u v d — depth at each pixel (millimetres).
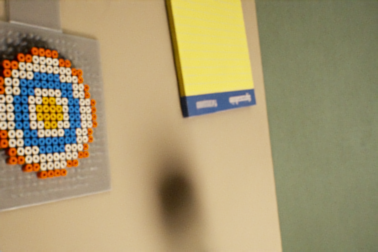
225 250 441
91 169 306
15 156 258
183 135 403
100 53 327
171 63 401
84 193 298
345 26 1574
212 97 440
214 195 436
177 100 402
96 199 307
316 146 1634
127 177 335
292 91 1687
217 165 447
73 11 310
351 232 1562
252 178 508
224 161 460
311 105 1645
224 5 486
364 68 1537
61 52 296
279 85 1718
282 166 1710
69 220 285
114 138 329
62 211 282
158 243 356
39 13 285
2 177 250
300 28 1669
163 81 388
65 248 280
